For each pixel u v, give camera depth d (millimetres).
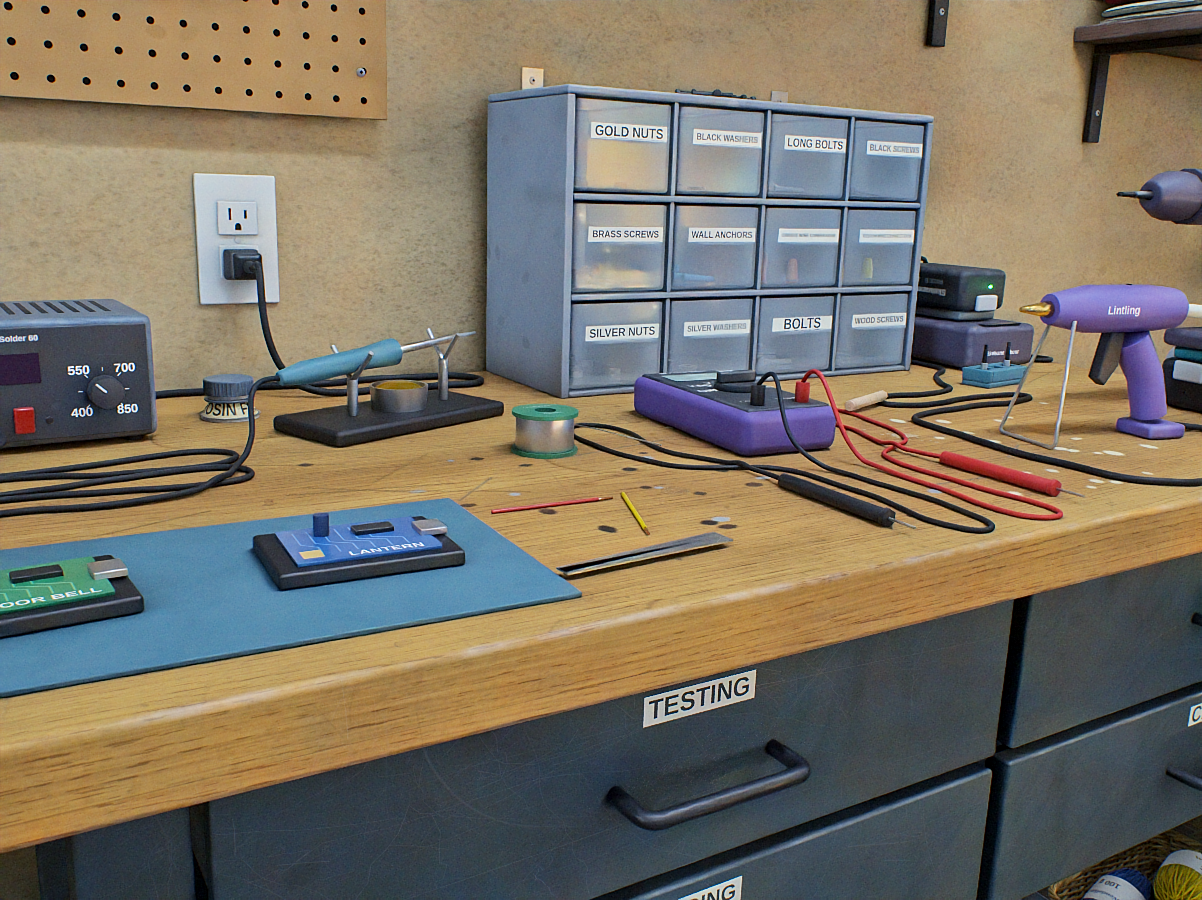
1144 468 781
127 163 912
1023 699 698
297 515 600
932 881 689
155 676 409
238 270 937
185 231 947
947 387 1061
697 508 648
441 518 603
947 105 1386
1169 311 851
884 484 705
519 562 536
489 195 1054
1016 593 624
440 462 735
